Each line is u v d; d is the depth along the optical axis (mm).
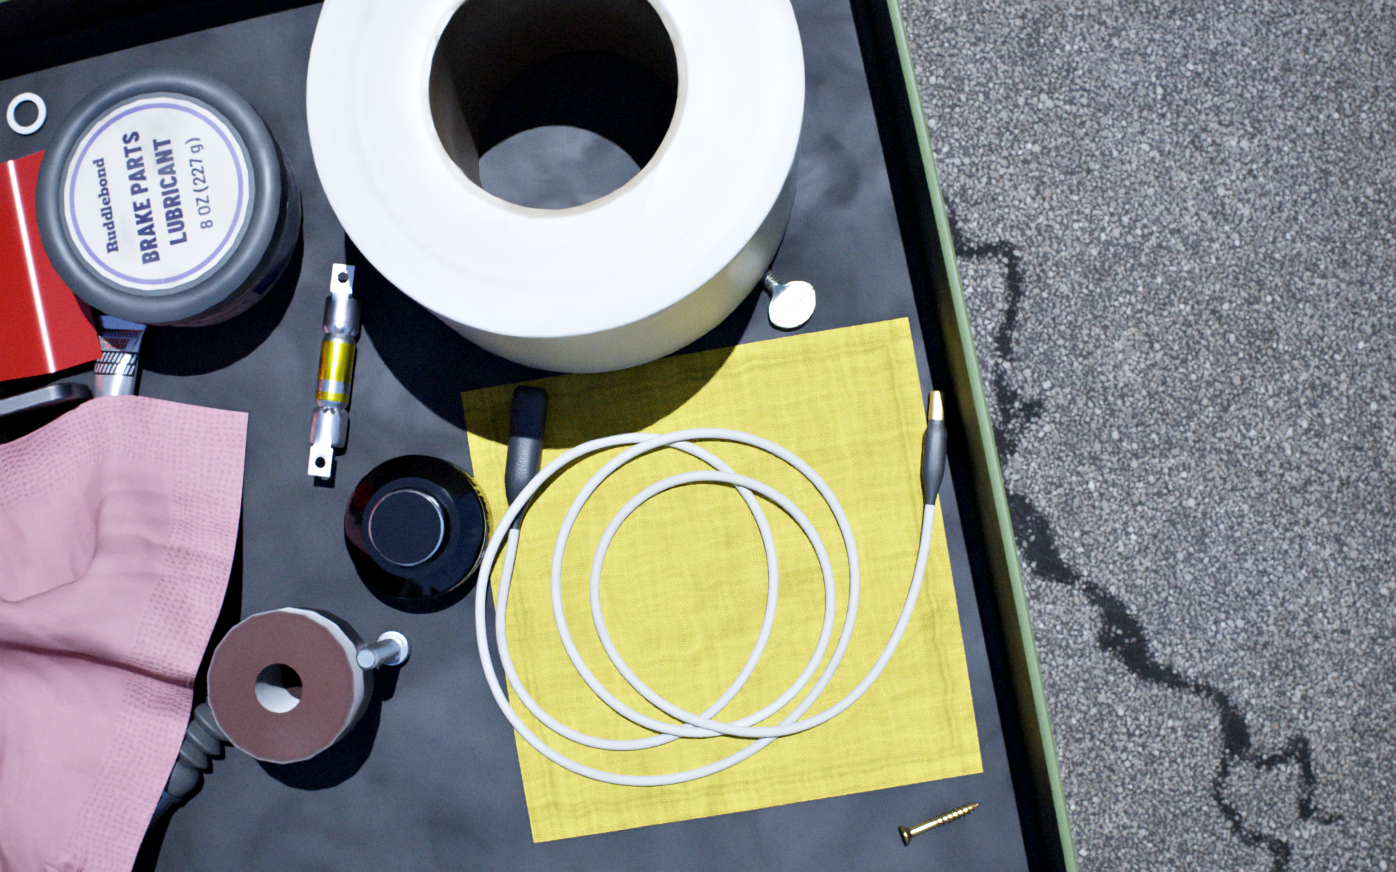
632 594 666
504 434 669
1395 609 1490
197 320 649
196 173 621
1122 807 1487
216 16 676
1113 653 1491
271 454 670
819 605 666
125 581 618
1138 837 1486
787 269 671
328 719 597
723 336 670
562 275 561
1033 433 1497
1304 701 1488
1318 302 1499
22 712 648
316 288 672
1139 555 1493
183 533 645
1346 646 1489
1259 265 1500
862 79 673
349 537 646
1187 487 1495
